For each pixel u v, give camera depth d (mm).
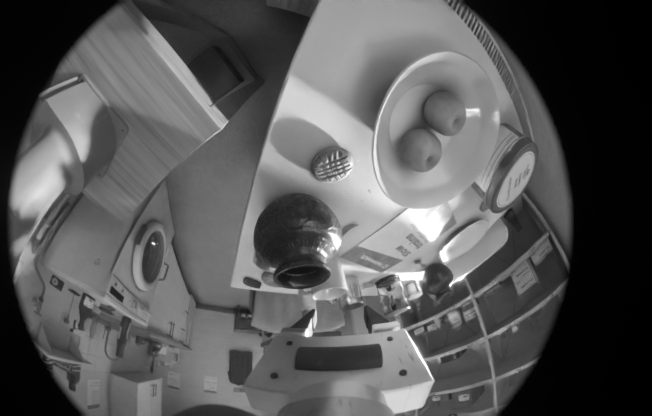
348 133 217
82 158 106
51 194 79
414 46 116
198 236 1505
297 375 111
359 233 377
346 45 131
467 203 319
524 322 465
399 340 128
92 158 124
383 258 462
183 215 1305
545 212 382
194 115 166
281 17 449
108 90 109
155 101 142
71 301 556
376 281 592
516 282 559
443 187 232
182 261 1817
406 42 115
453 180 221
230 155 981
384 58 137
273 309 832
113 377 756
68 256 445
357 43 128
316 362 117
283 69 651
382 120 174
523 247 663
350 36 122
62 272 387
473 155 183
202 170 1034
